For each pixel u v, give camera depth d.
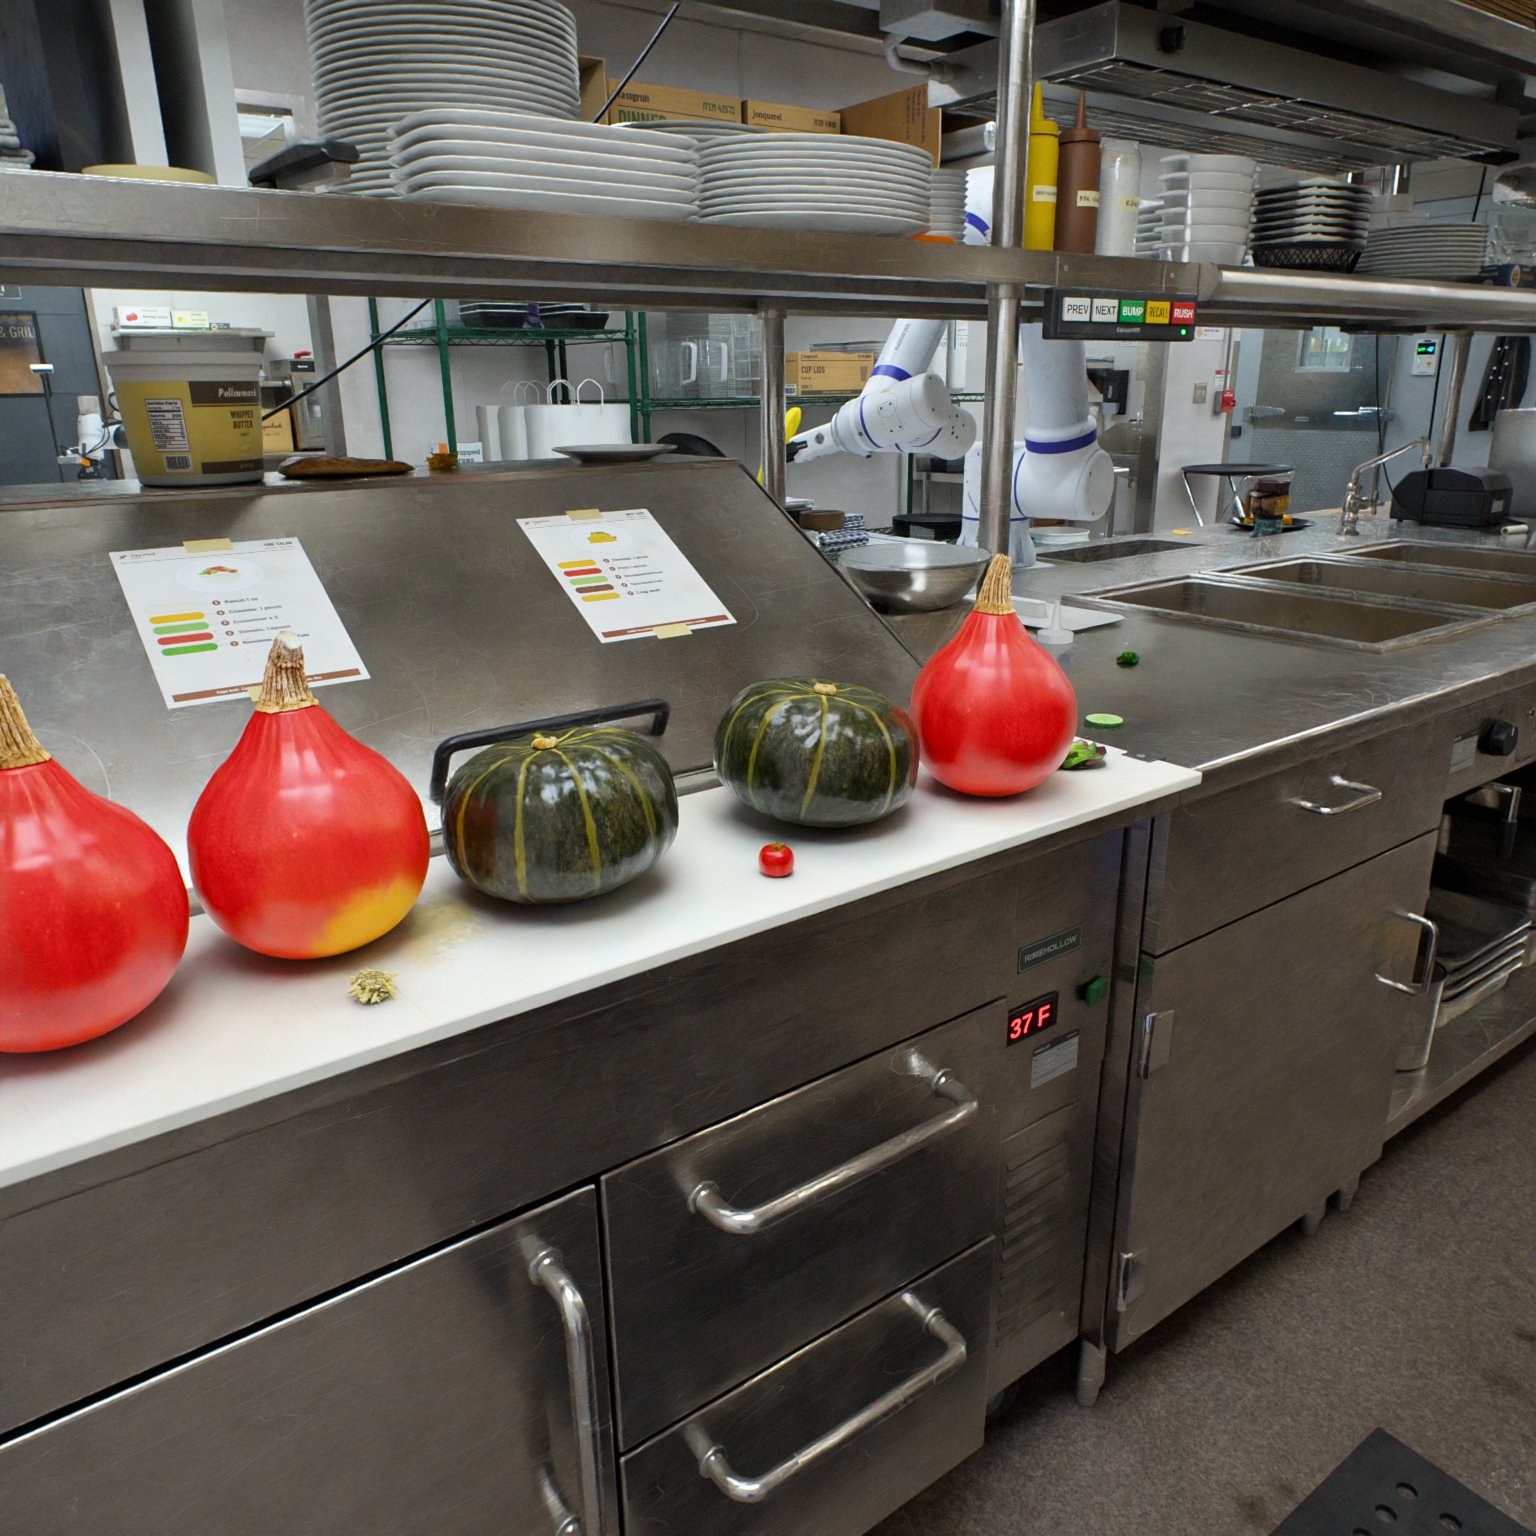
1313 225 1.880
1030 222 1.492
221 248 1.267
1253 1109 1.478
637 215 1.165
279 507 1.208
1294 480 8.821
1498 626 1.845
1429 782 1.550
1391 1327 1.661
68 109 1.080
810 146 1.259
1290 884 1.391
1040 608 1.942
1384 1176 1.975
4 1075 0.659
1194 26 1.728
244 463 1.250
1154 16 1.675
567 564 1.282
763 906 0.859
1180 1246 1.451
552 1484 0.909
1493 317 2.607
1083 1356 1.509
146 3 1.212
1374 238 2.156
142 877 0.668
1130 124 2.207
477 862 0.814
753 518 1.467
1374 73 2.017
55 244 1.180
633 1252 0.906
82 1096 0.638
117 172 0.935
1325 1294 1.723
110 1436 0.688
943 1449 1.241
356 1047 0.682
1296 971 1.456
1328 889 1.453
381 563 1.191
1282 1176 1.579
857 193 1.295
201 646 1.035
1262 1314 1.688
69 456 4.630
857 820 0.963
